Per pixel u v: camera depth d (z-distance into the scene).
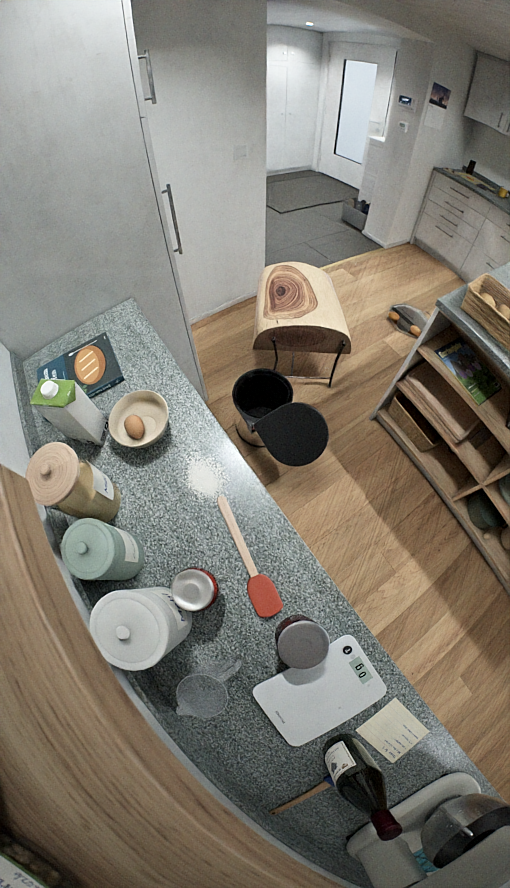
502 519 1.219
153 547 0.591
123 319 0.865
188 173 1.175
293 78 2.110
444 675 1.099
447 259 2.360
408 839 0.203
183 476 0.655
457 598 1.280
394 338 2.011
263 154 1.256
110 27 0.201
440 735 0.377
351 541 1.452
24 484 0.159
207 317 2.100
